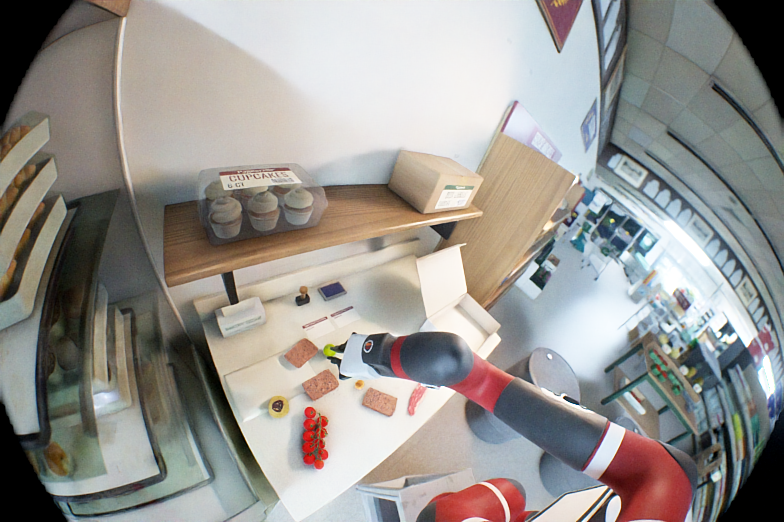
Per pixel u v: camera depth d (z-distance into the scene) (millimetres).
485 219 1209
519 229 1087
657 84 1551
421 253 1433
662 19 597
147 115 250
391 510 799
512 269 1239
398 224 616
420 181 686
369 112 577
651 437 1452
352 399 631
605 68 1459
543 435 267
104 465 137
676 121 1856
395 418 625
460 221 1324
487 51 635
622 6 787
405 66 529
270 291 759
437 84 637
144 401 261
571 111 1568
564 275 4342
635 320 4274
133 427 221
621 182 6273
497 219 1160
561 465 1124
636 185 5303
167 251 302
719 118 903
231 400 498
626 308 4586
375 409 620
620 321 3831
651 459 138
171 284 279
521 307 2886
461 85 695
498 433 1271
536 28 654
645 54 1252
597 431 216
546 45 770
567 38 785
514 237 1116
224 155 412
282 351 666
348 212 580
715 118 978
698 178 2551
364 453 521
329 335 771
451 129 834
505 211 1117
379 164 740
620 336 3337
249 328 671
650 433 1498
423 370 344
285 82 392
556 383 1121
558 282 3949
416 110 669
